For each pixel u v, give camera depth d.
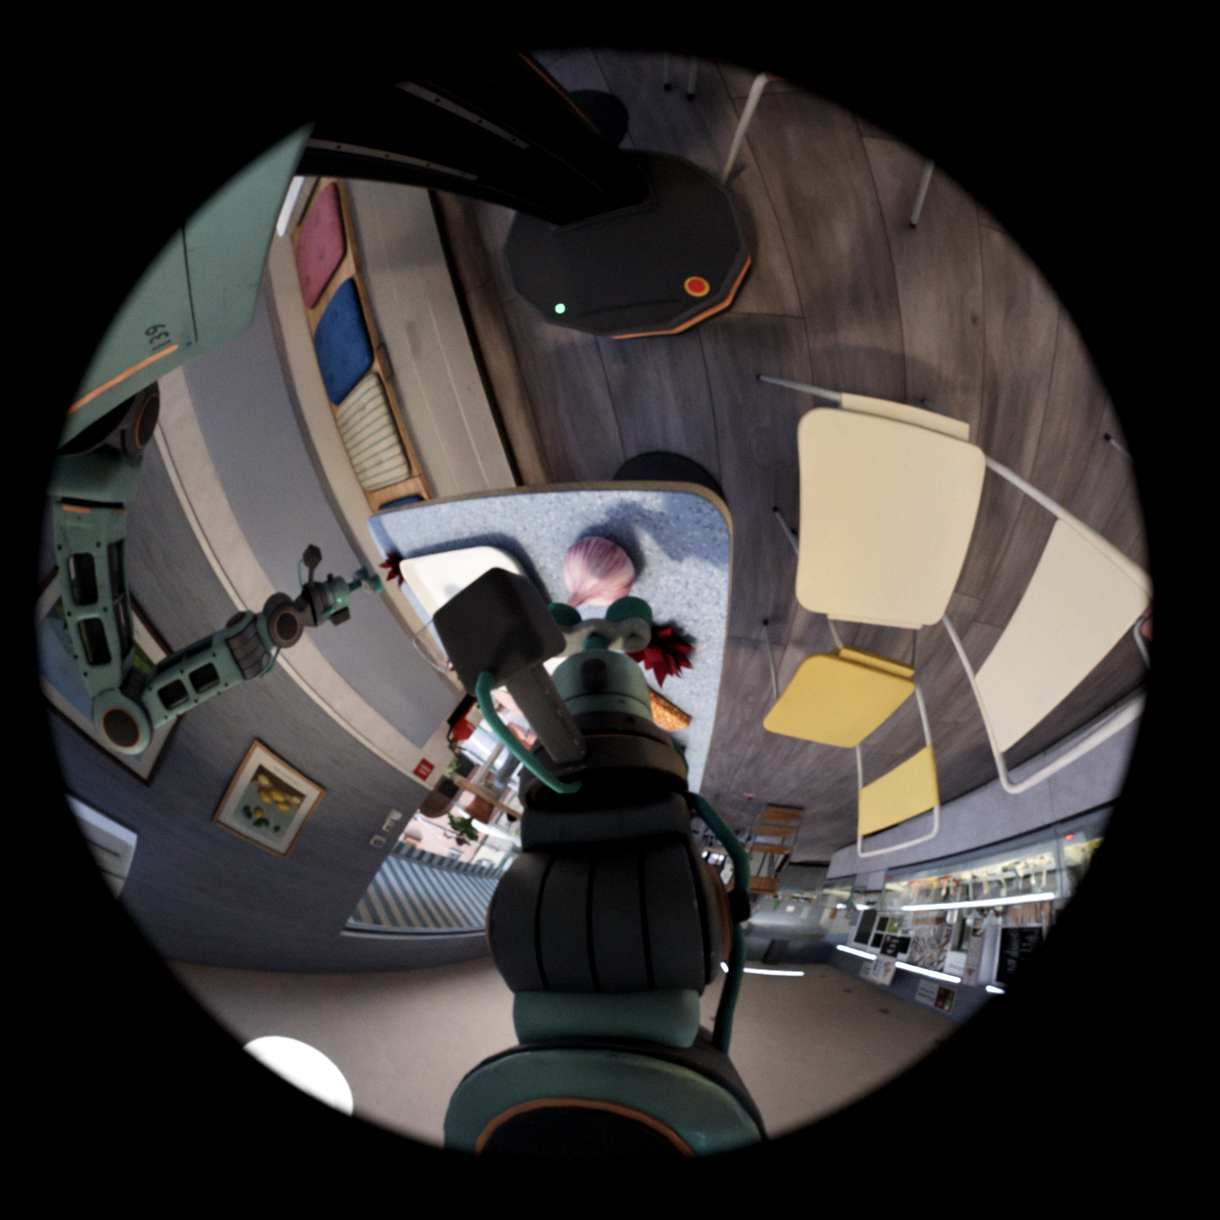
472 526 0.349
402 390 0.649
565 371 0.834
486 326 0.770
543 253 0.368
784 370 0.553
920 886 0.936
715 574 0.251
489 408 0.961
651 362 0.715
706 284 0.336
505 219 0.392
